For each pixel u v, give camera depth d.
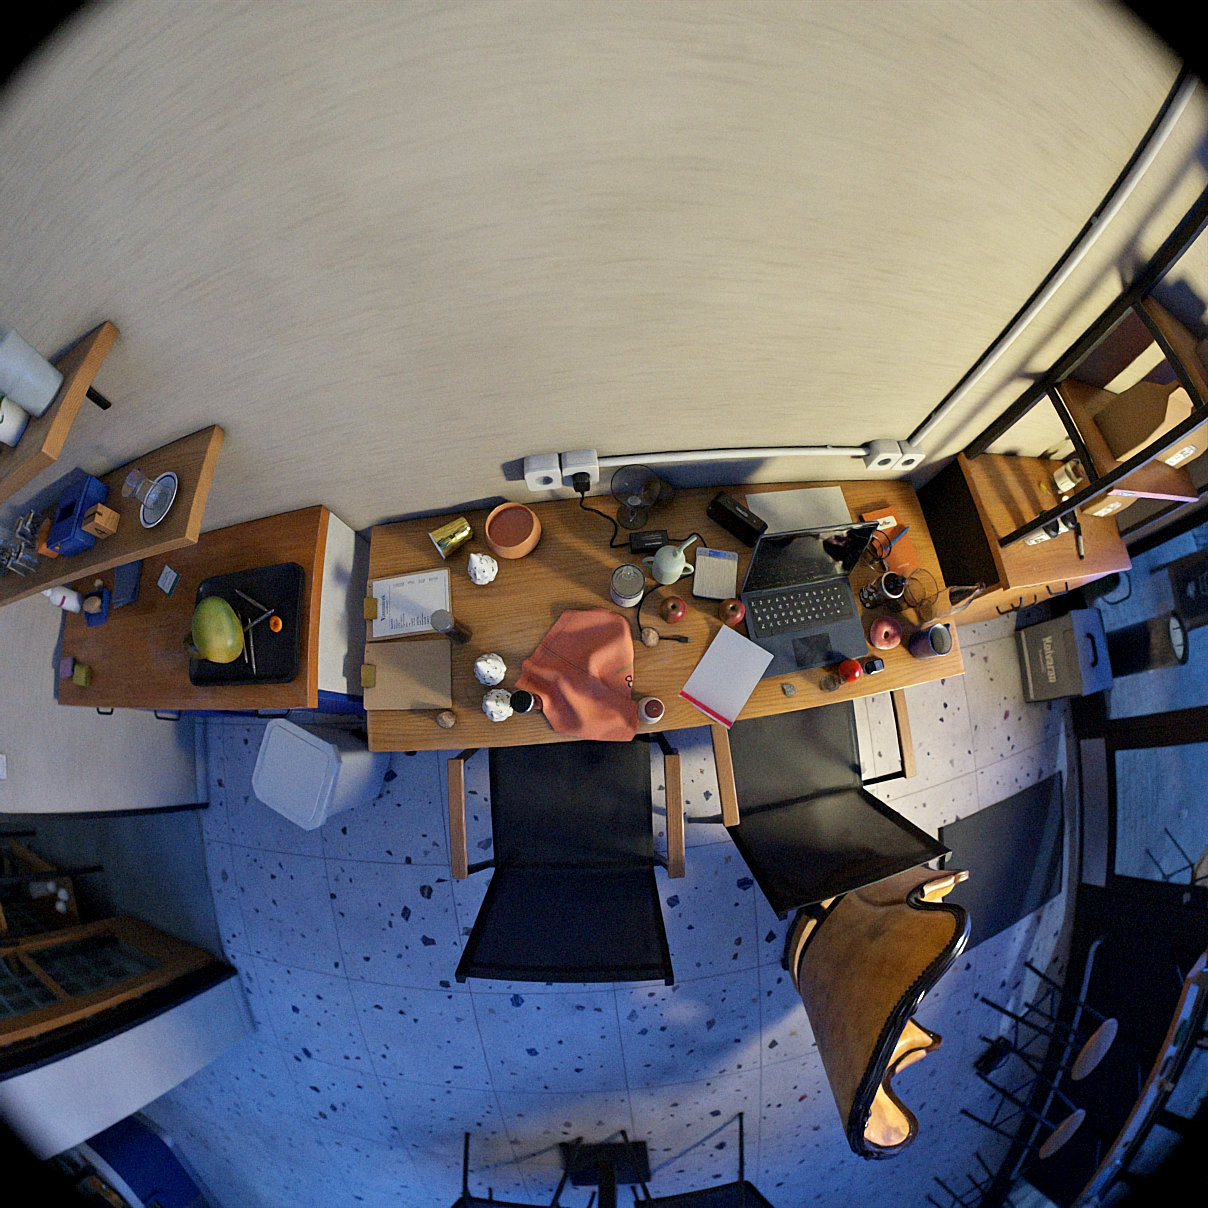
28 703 0.717
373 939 1.448
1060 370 0.597
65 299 0.245
